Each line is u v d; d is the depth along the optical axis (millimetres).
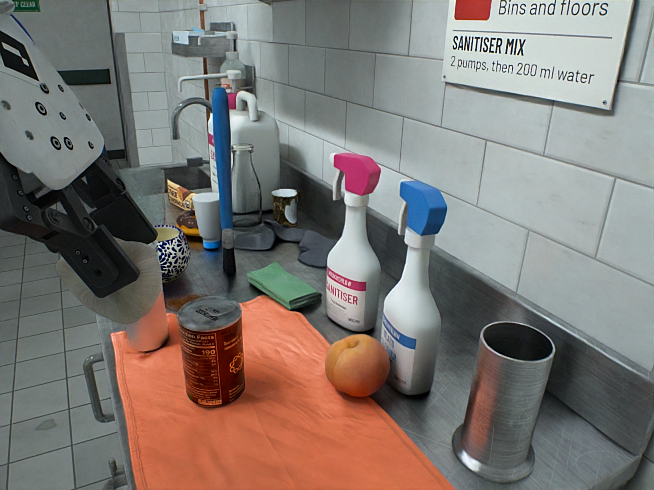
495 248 720
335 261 748
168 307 820
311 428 579
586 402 591
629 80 505
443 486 507
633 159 516
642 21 482
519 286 690
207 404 602
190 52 1516
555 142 599
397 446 556
